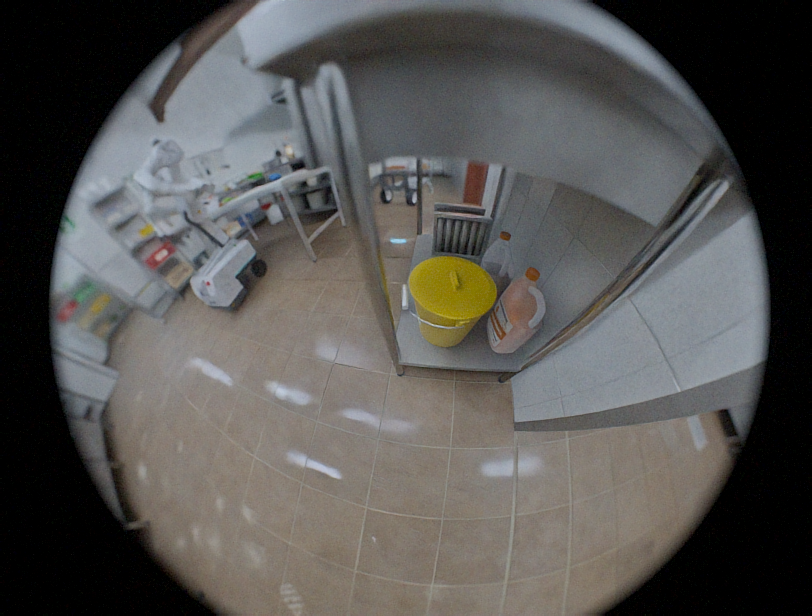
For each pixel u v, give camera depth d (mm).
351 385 709
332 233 1658
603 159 76
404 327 659
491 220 693
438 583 189
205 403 566
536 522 287
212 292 803
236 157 1664
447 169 3912
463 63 54
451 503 396
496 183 906
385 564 244
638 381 149
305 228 1876
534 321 392
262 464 444
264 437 523
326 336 872
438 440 557
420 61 57
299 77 60
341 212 1575
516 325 428
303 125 105
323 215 2119
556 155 95
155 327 958
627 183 79
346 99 77
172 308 1159
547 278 493
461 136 107
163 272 1084
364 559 253
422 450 536
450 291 444
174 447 351
